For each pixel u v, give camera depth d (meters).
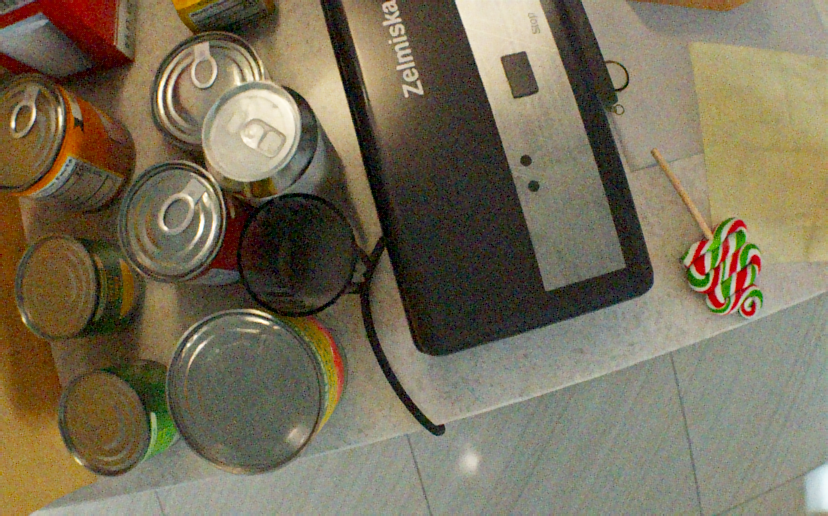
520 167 0.360
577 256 0.359
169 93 0.410
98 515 1.340
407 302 0.370
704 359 1.345
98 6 0.374
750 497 1.332
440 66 0.363
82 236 0.442
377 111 0.363
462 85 0.363
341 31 0.367
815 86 0.442
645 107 0.443
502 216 0.360
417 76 0.363
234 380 0.326
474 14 0.364
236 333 0.326
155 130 0.444
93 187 0.396
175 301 0.440
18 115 0.335
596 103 0.364
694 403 1.342
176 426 0.321
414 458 1.344
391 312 0.439
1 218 0.417
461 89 0.363
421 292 0.360
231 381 0.326
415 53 0.364
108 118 0.408
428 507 1.340
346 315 0.439
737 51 0.443
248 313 0.327
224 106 0.325
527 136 0.361
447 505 1.338
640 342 0.437
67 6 0.331
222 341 0.326
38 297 0.364
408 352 0.438
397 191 0.361
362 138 0.373
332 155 0.395
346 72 0.370
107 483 0.435
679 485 1.335
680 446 1.339
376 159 0.364
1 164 0.334
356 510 1.339
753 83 0.442
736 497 1.333
